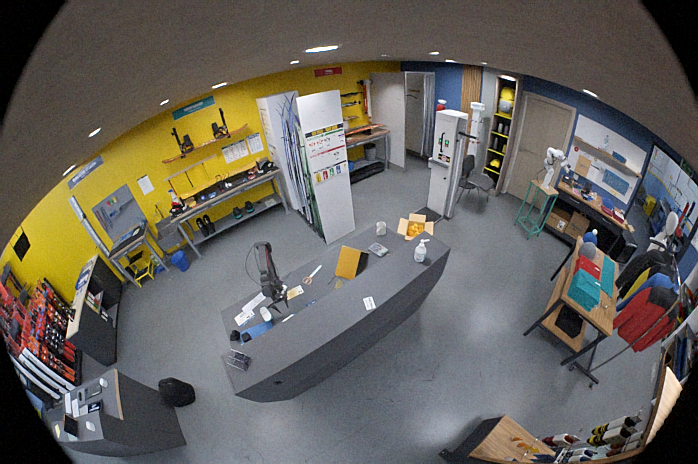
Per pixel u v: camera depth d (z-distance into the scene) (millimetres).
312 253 3063
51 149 169
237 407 1501
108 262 2377
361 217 3580
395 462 1100
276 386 993
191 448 1023
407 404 1515
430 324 2105
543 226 2673
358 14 361
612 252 2076
